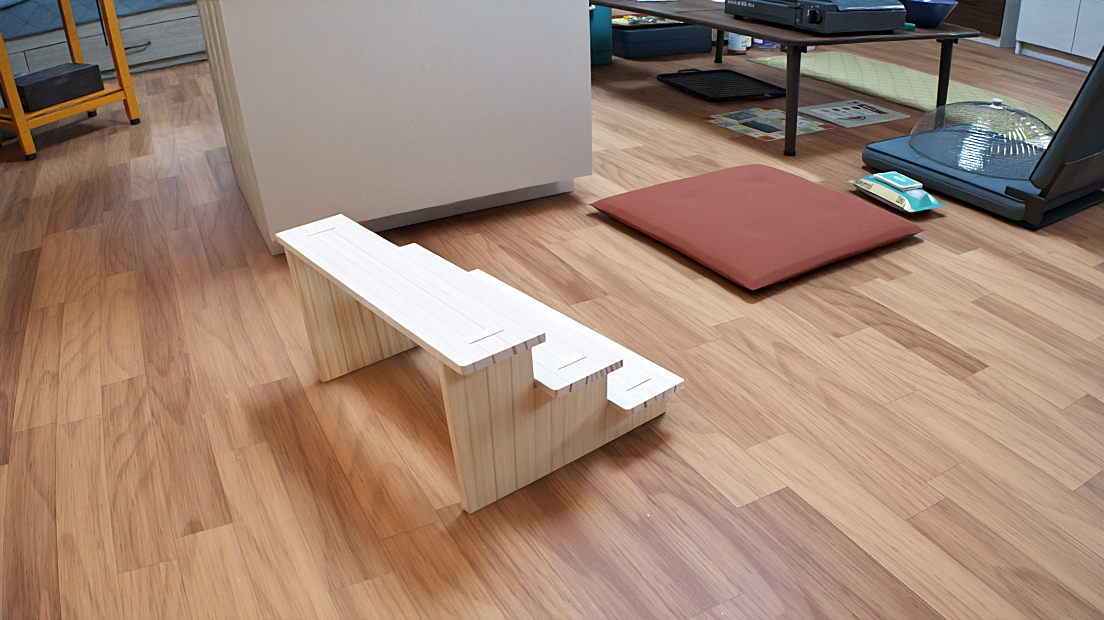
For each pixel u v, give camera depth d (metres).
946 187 1.530
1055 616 0.632
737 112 2.130
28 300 1.274
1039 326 1.096
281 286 1.282
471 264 1.329
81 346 1.127
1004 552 0.714
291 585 0.720
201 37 3.294
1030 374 0.987
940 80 1.926
